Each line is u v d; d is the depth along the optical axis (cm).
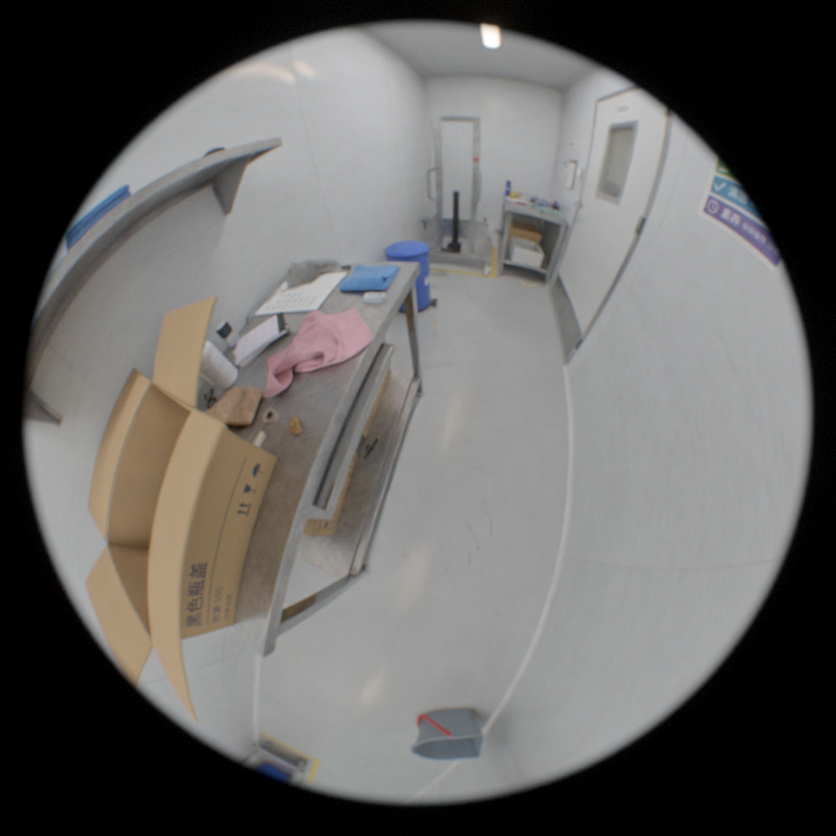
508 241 194.6
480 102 60.8
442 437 119.0
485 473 108.3
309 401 39.6
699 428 27.9
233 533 23.8
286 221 55.4
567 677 28.3
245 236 43.2
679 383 37.6
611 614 34.4
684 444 33.3
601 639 30.2
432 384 135.0
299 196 53.4
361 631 72.5
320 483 37.3
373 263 64.5
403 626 74.1
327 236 81.1
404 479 109.8
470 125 94.3
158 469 24.6
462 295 177.5
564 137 64.1
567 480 101.7
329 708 39.5
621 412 70.6
